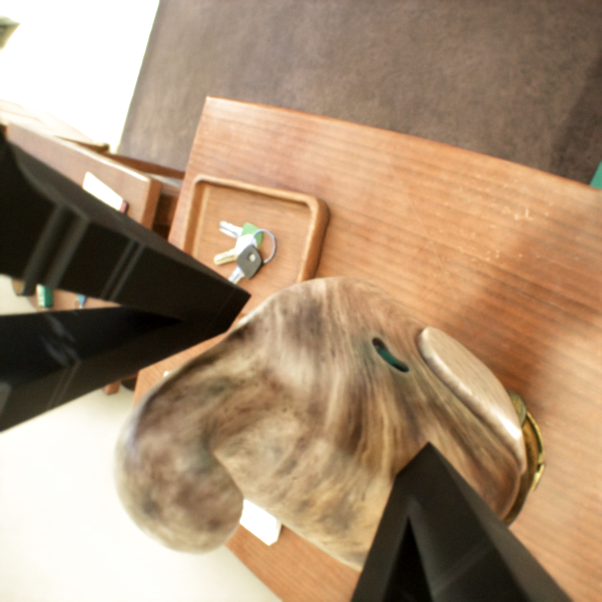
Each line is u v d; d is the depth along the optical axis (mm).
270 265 329
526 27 903
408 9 1076
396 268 272
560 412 216
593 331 205
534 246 222
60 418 510
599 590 203
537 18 886
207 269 76
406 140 264
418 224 262
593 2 815
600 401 204
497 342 236
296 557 332
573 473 212
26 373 53
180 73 1667
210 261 369
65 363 57
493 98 964
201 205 369
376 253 280
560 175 888
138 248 53
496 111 962
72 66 2296
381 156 275
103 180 532
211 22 1550
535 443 219
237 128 352
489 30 955
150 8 1802
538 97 902
